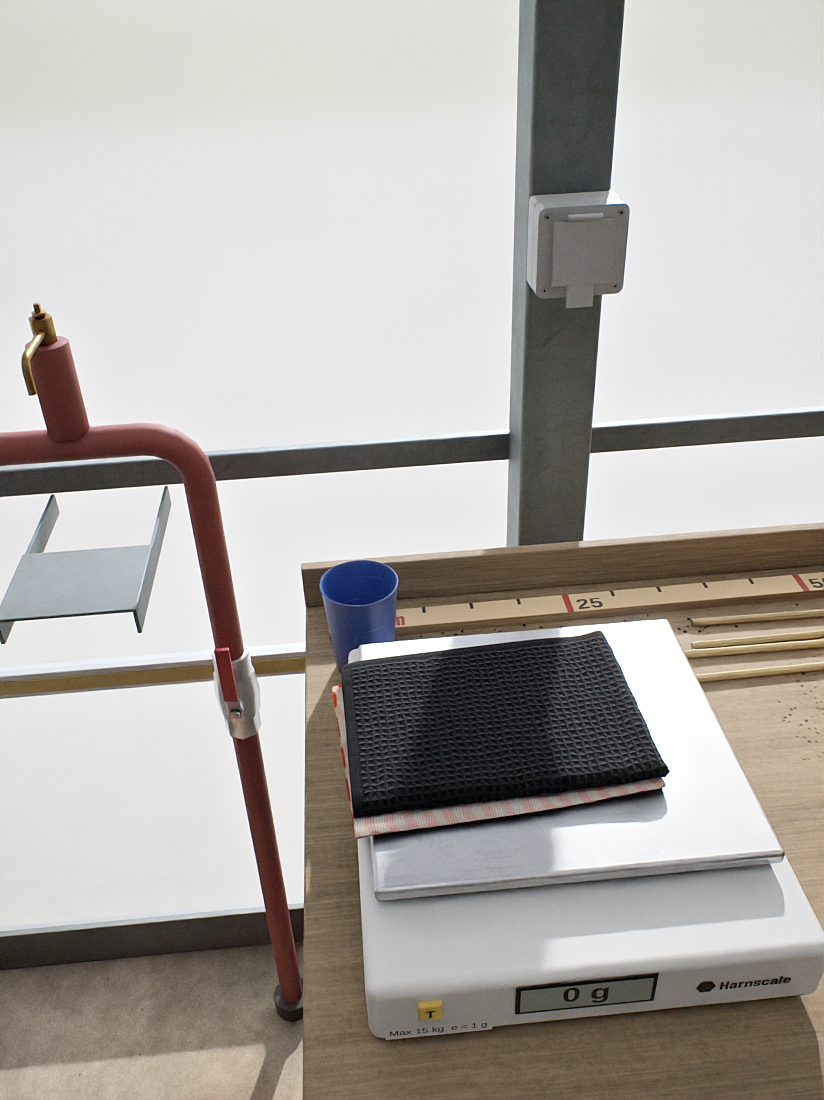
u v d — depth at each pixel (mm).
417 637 982
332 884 737
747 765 821
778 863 663
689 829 667
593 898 646
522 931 627
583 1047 625
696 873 659
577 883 656
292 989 1505
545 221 871
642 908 638
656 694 780
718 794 692
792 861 738
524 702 756
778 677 911
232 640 1115
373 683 781
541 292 908
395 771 701
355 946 693
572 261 889
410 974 605
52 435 953
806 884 721
